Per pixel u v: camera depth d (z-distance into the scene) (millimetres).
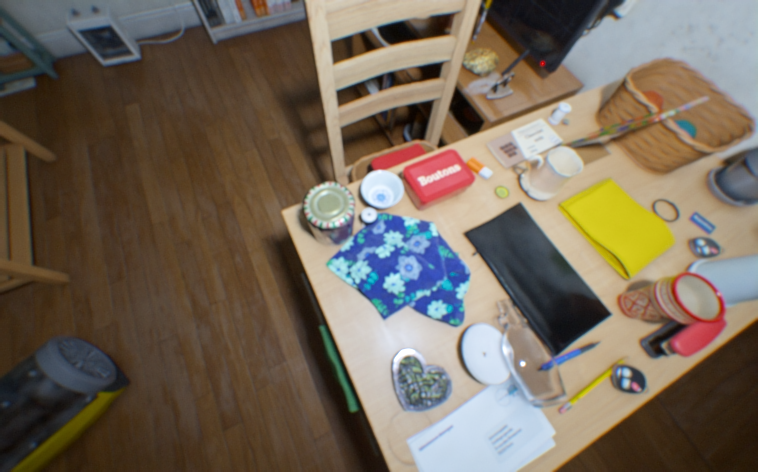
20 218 1150
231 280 1239
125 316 1162
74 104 1564
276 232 1335
